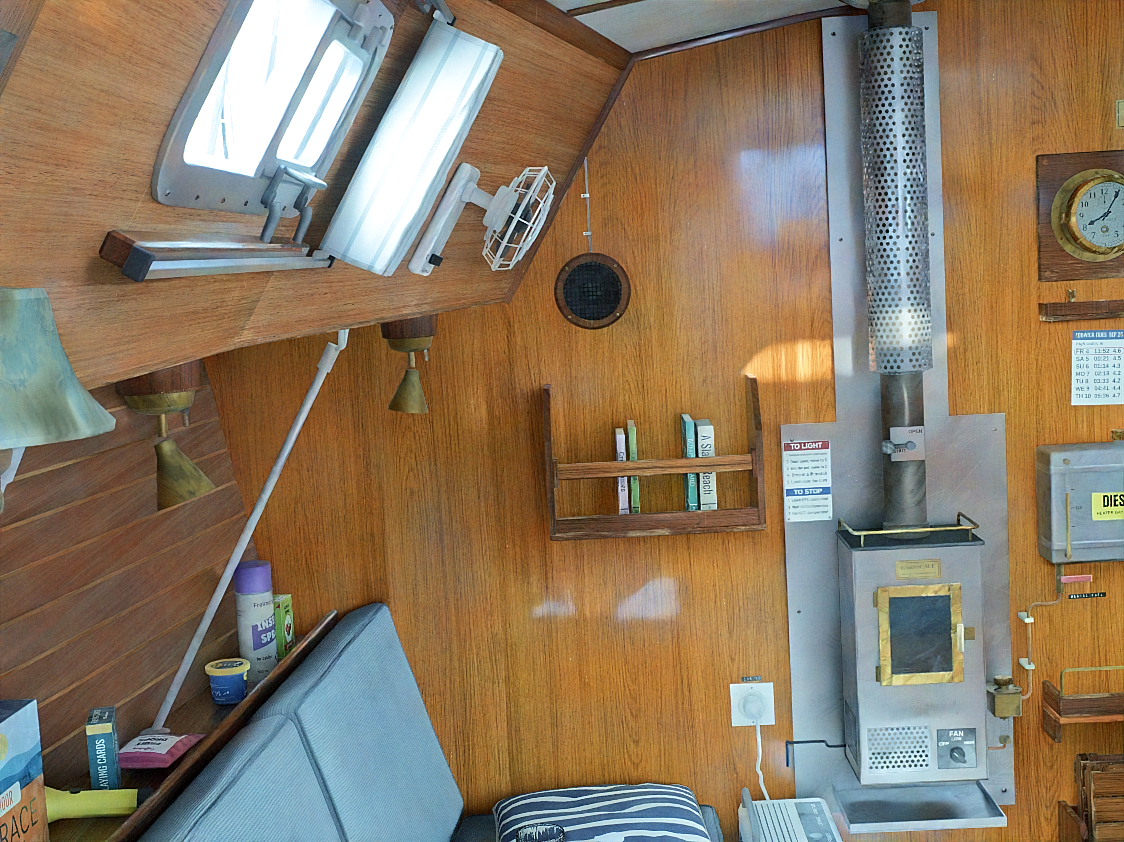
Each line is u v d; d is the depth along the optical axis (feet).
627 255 9.532
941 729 9.129
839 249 9.458
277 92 4.620
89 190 3.343
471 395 9.648
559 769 9.902
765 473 9.664
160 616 8.364
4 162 2.817
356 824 7.700
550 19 7.407
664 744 9.869
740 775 9.882
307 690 7.828
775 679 9.808
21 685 6.961
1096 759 9.689
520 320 9.590
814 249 9.505
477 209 7.982
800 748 9.809
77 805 6.620
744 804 9.628
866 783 9.179
